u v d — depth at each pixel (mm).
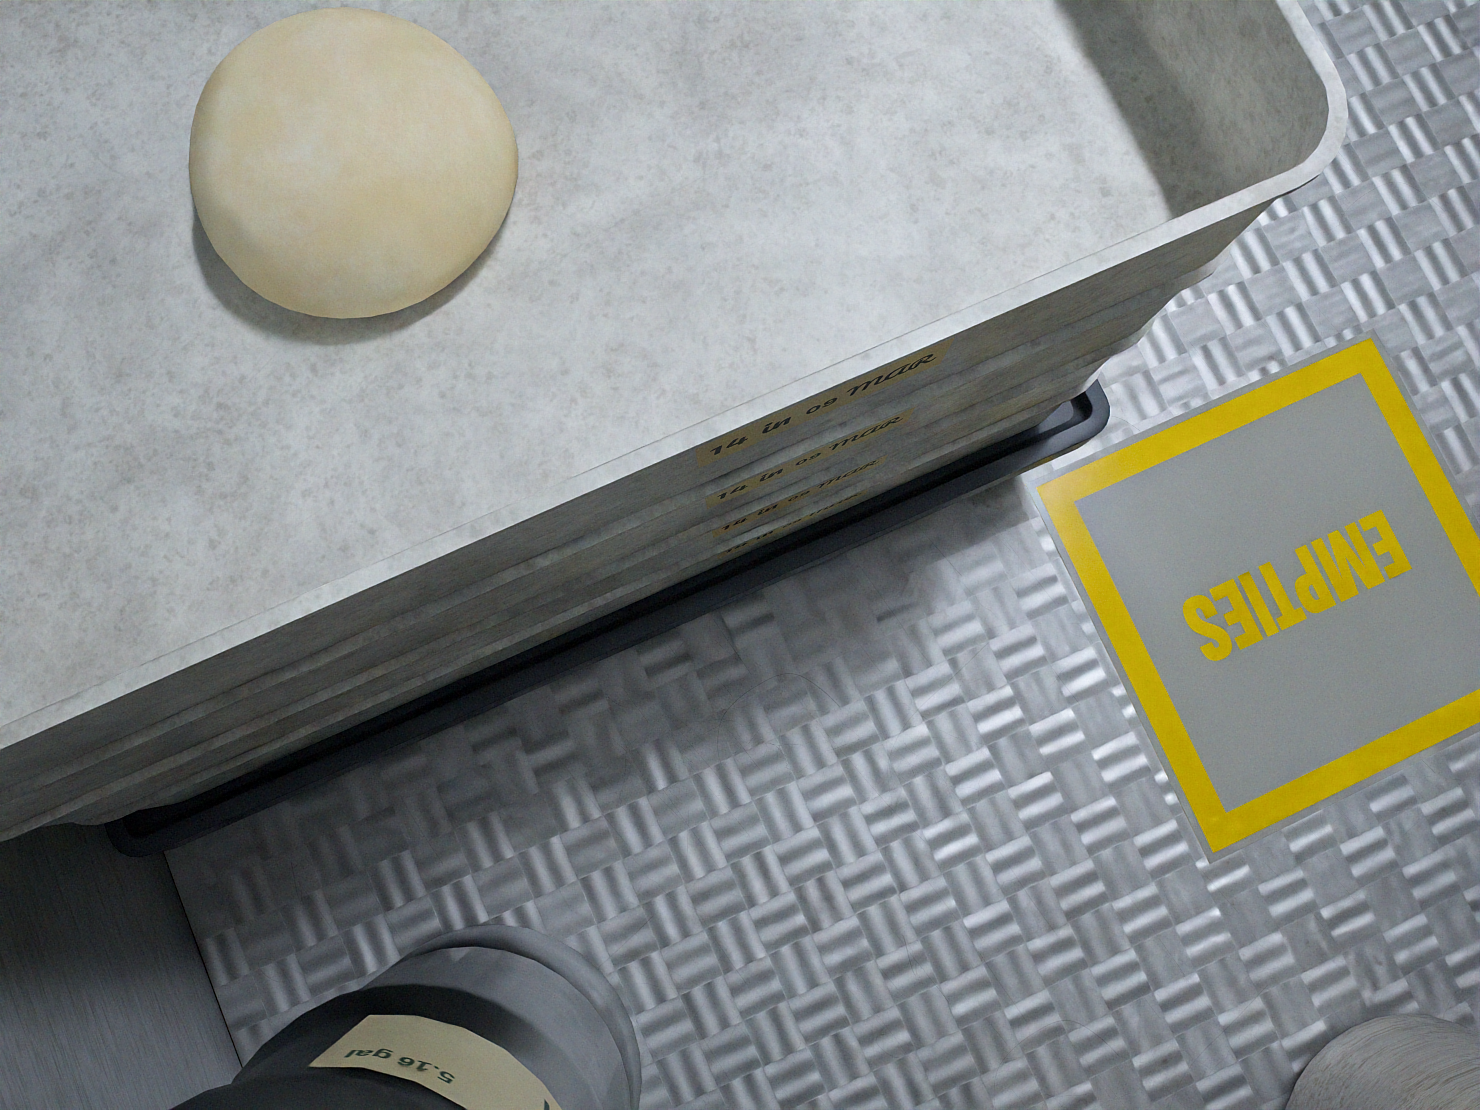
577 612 591
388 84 387
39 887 644
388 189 385
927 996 773
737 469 429
